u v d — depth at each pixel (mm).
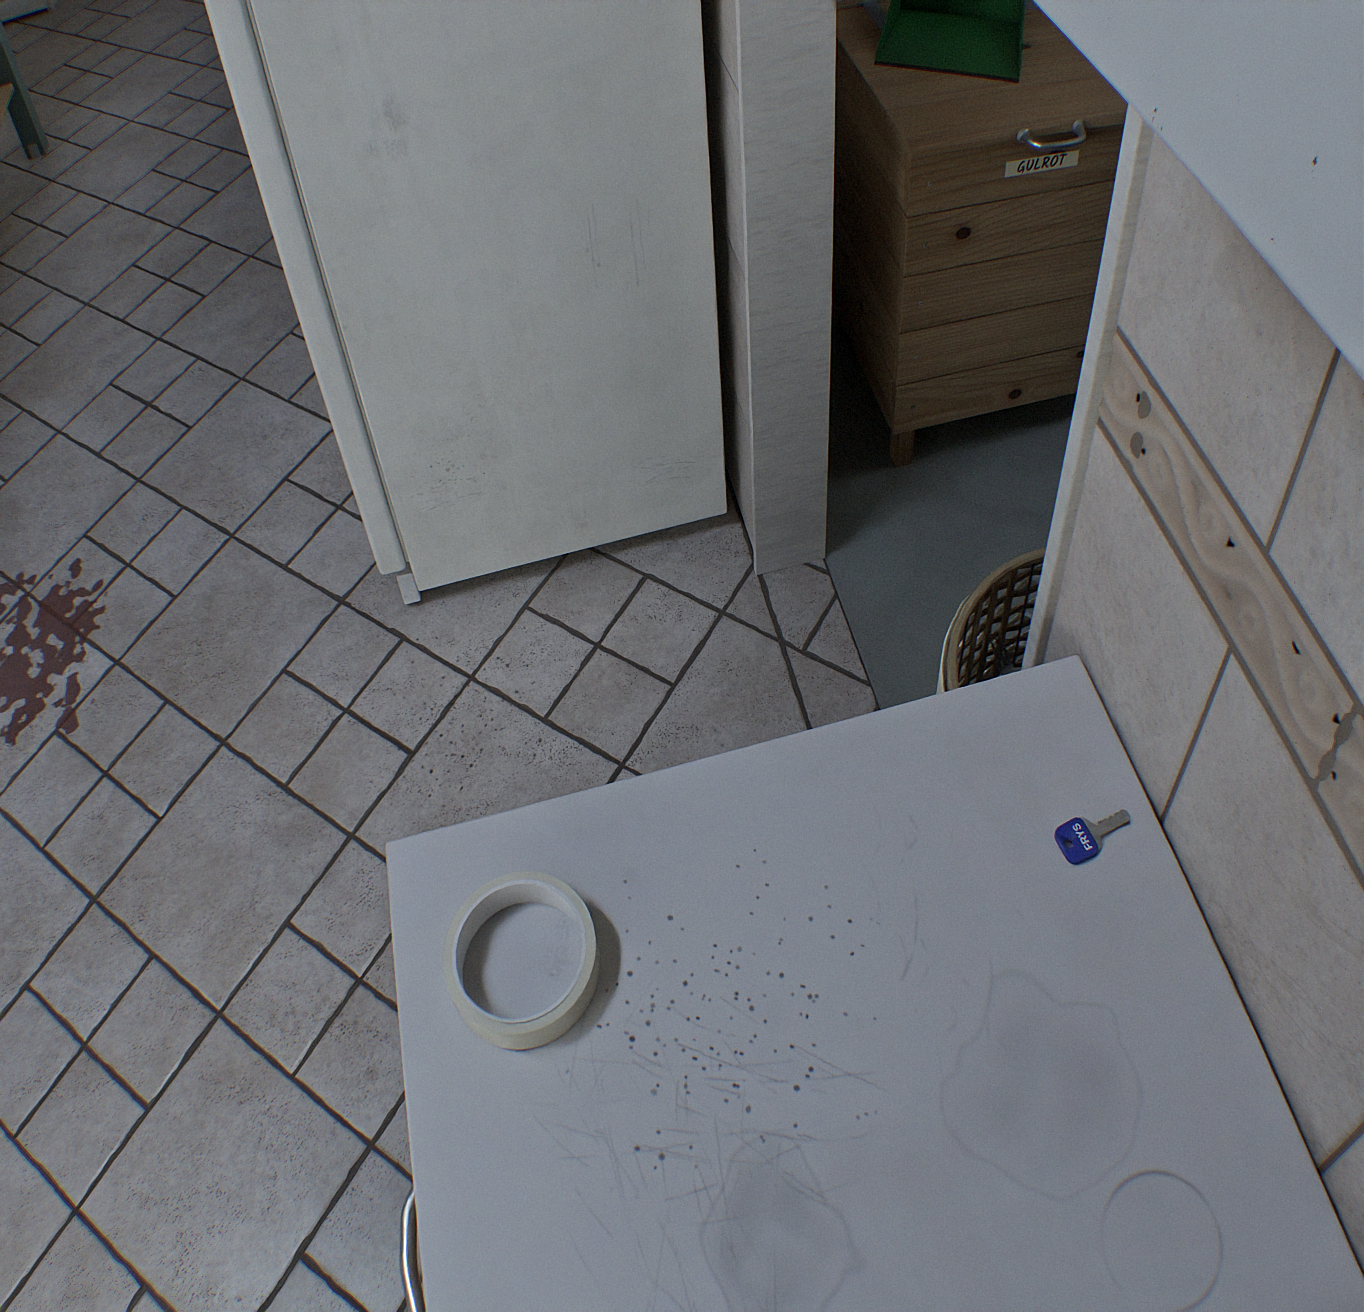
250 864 1760
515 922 696
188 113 3253
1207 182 327
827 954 669
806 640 1931
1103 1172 582
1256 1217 558
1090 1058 618
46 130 3318
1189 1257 551
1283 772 560
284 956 1666
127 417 2429
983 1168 590
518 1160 613
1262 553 549
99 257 2832
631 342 1769
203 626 2055
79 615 2101
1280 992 593
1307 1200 560
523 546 1996
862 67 1821
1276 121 288
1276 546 533
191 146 3125
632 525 2023
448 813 1789
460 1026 660
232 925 1700
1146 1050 617
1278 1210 559
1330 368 470
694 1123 618
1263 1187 567
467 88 1442
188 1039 1597
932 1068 624
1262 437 528
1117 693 738
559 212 1594
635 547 2079
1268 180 298
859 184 1956
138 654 2029
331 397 1704
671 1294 567
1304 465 499
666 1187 599
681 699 1880
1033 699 759
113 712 1955
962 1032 634
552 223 1603
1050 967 651
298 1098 1538
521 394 1785
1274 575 542
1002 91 1755
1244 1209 562
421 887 714
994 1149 595
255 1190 1466
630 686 1903
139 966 1669
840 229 2122
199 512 2230
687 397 1865
